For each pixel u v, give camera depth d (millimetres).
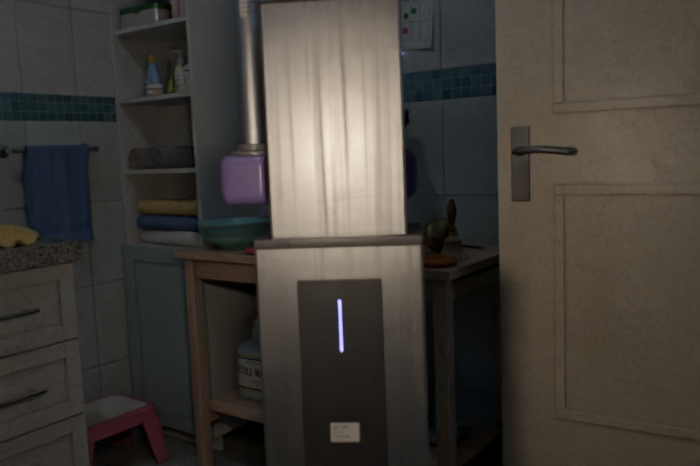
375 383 1117
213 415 2354
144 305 2611
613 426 1555
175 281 2494
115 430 2305
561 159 1552
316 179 1112
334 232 1119
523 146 1589
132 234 2659
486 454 1965
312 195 1116
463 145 2102
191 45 2336
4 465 1829
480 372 2155
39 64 2358
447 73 2106
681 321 1461
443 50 2105
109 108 2584
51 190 2319
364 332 1109
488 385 2144
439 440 1776
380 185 1105
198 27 2358
